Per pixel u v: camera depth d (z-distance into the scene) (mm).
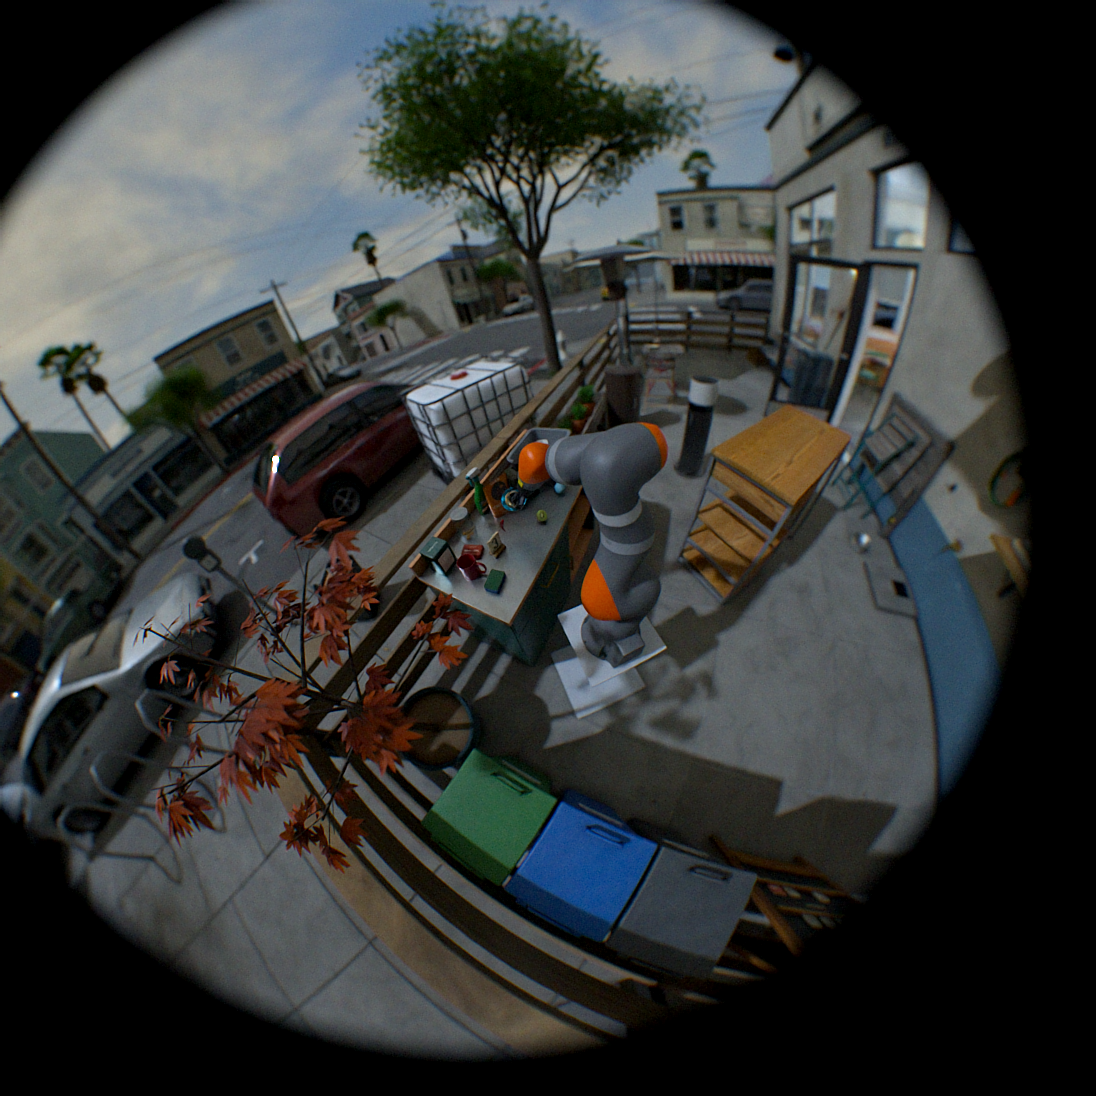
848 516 1177
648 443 445
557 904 304
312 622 531
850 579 916
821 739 505
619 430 470
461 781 692
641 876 303
